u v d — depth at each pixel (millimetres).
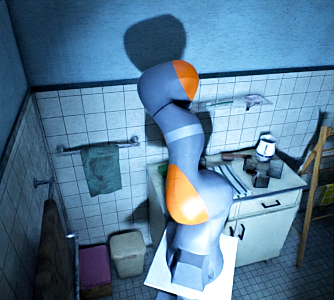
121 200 1844
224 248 1197
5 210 774
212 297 1015
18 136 1001
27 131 1139
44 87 1309
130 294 1846
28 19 1151
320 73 1736
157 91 922
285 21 1485
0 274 677
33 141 1219
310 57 1658
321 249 2183
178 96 966
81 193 1718
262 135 1885
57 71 1297
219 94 1611
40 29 1183
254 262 2074
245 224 1635
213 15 1361
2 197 765
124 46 1322
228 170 1667
